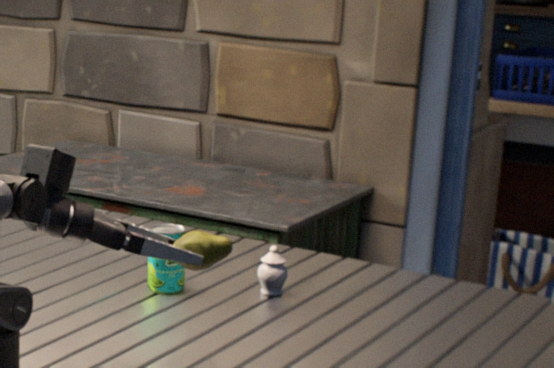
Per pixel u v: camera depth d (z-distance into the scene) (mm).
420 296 2082
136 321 1946
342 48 2934
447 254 3096
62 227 1651
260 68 3063
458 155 3024
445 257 3101
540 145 6900
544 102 4353
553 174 6692
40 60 3495
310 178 3015
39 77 3511
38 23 3491
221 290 2104
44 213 1640
